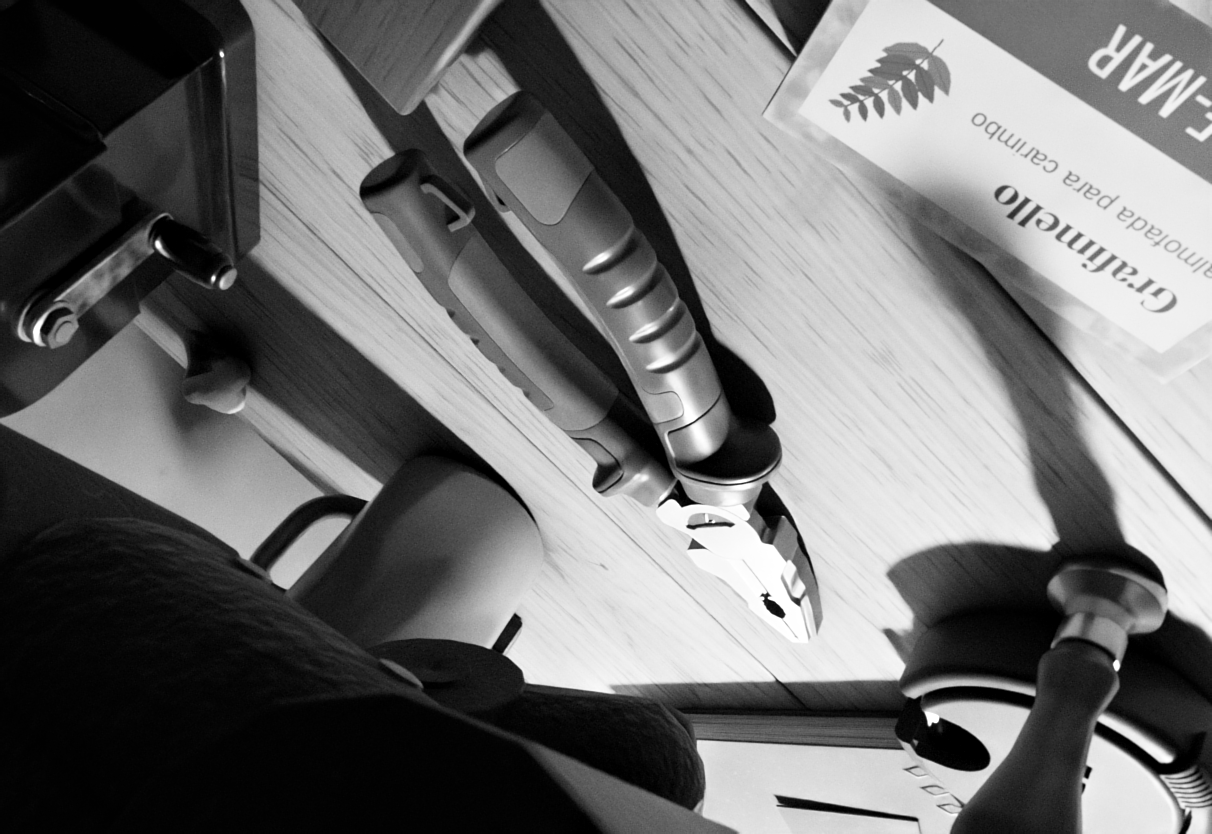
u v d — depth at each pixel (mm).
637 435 293
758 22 202
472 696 83
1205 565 232
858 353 245
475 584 365
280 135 311
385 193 254
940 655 281
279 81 293
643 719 83
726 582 324
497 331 276
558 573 412
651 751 81
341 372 394
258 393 450
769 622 326
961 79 172
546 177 225
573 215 229
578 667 466
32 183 257
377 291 341
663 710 85
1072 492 239
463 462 386
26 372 293
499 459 374
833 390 258
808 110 191
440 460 386
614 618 412
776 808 414
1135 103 160
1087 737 227
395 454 418
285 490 500
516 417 348
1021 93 168
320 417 432
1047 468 238
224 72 283
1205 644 249
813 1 192
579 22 223
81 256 283
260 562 404
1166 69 154
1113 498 233
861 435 264
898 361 240
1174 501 225
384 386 383
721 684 401
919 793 342
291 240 349
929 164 186
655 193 245
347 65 273
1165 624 251
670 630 393
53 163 260
